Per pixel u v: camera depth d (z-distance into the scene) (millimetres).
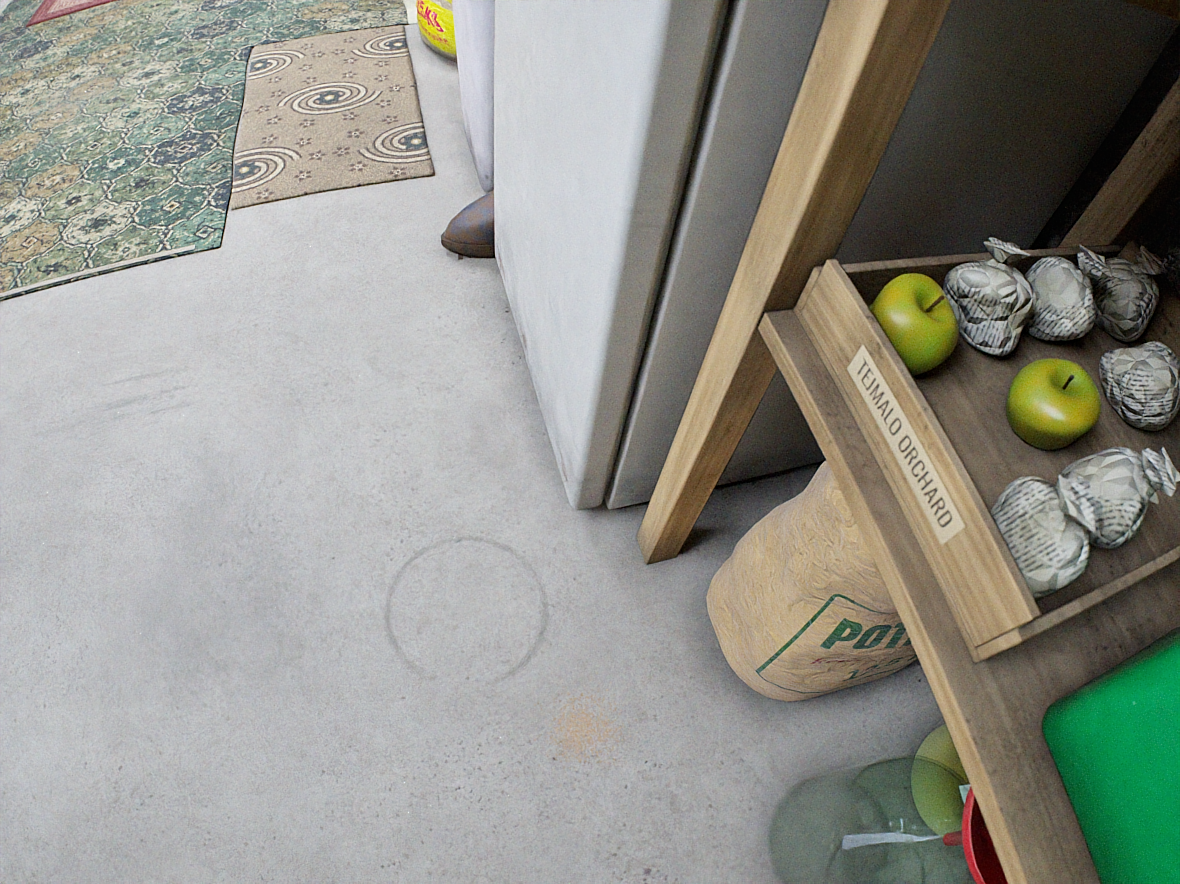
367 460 939
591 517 927
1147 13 384
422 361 1038
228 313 1057
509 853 691
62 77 1457
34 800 633
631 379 657
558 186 621
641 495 898
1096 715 279
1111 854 267
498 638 826
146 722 712
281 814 682
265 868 647
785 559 669
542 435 988
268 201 1208
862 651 658
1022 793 307
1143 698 249
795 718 802
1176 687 229
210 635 782
